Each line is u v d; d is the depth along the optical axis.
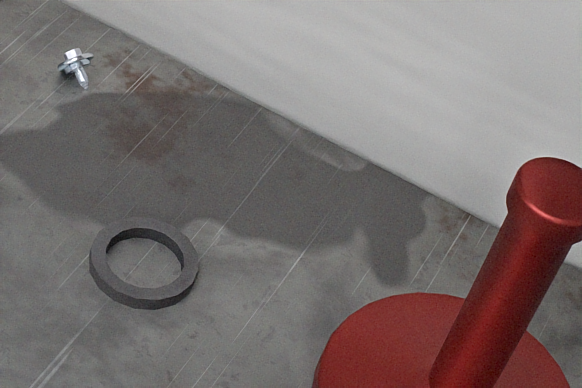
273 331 0.613
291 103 0.718
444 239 0.671
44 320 0.597
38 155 0.670
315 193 0.680
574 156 0.644
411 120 0.684
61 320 0.599
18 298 0.604
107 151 0.679
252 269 0.638
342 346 0.596
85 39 0.737
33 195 0.650
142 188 0.665
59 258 0.625
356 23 0.671
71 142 0.680
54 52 0.726
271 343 0.608
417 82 0.670
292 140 0.706
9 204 0.644
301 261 0.646
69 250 0.629
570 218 0.490
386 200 0.684
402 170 0.703
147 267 0.629
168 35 0.738
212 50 0.727
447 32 0.647
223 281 0.630
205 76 0.739
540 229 0.494
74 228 0.639
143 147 0.685
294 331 0.615
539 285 0.517
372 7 0.661
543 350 0.611
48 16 0.746
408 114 0.683
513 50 0.633
